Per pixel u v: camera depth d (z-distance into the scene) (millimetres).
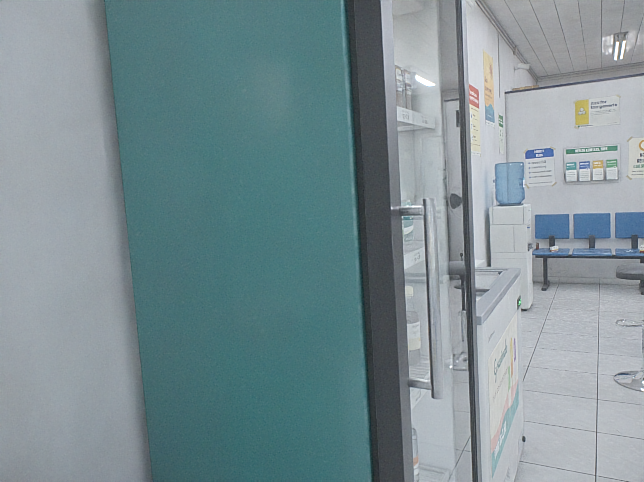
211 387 1063
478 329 1566
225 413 1053
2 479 952
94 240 1128
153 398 1151
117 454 1177
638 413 2675
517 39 6261
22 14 991
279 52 894
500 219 4778
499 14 5238
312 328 929
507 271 2233
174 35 1001
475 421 1371
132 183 1103
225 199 988
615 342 3780
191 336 1073
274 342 973
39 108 1020
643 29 6165
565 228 5733
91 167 1123
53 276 1043
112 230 1170
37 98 1017
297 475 984
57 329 1050
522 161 5942
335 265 891
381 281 853
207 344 1054
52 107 1044
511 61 6416
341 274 888
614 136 5480
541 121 5798
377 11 803
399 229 864
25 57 996
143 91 1056
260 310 980
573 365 3387
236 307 1007
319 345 926
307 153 891
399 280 862
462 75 1283
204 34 966
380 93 816
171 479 1154
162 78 1028
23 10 993
